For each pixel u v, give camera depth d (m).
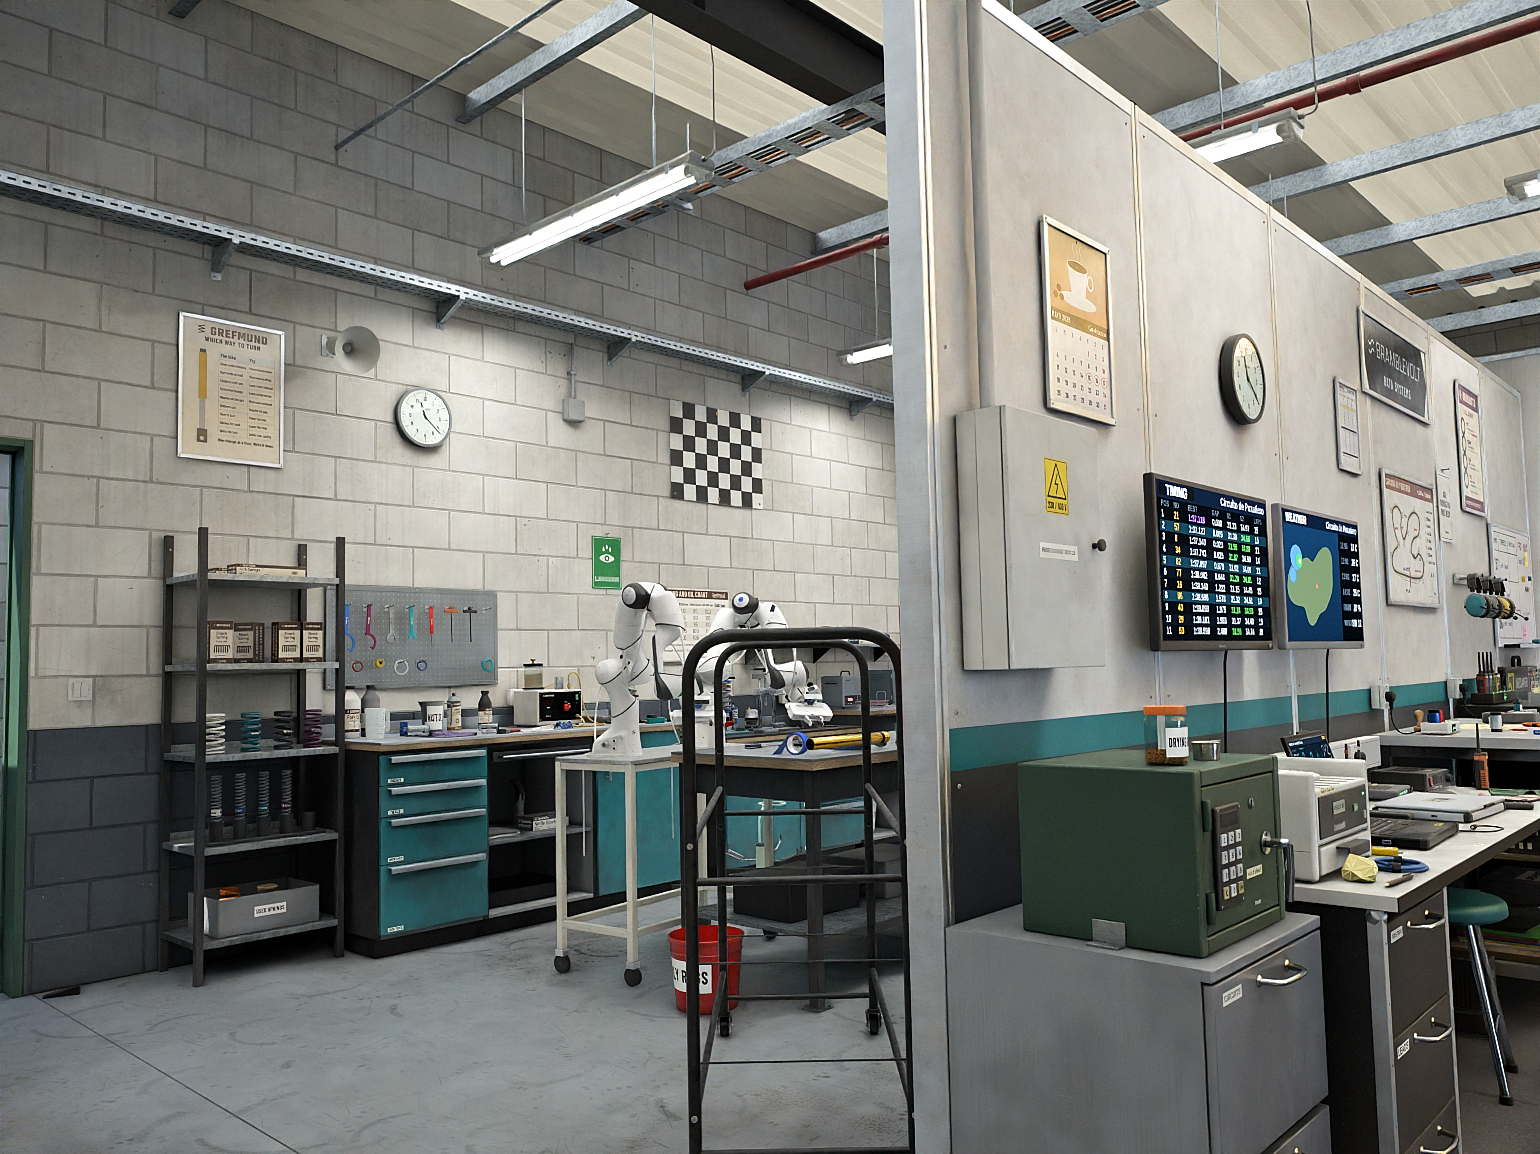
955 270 2.304
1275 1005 1.972
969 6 2.350
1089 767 2.011
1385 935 2.143
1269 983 1.912
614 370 6.694
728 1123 3.015
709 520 7.180
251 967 4.736
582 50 5.354
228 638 4.700
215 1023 3.981
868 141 6.745
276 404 5.220
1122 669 2.724
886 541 8.495
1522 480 6.313
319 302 5.406
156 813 4.754
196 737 4.522
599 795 5.648
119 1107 3.220
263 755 4.690
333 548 5.384
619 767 4.406
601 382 6.616
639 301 6.867
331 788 5.104
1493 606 5.110
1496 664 5.375
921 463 2.202
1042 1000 1.989
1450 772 4.833
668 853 5.949
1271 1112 1.931
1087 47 5.727
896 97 2.274
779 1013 3.957
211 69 5.106
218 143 5.108
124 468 4.746
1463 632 5.143
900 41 2.272
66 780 4.526
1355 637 3.735
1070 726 2.528
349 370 5.214
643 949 4.897
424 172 5.858
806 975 4.433
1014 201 2.491
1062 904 2.036
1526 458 6.372
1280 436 3.589
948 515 2.233
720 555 7.231
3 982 4.428
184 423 4.923
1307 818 2.256
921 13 2.270
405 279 5.527
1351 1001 2.168
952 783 2.187
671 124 6.445
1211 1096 1.791
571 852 5.739
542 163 6.406
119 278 4.777
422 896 4.926
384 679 5.505
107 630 4.663
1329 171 7.117
